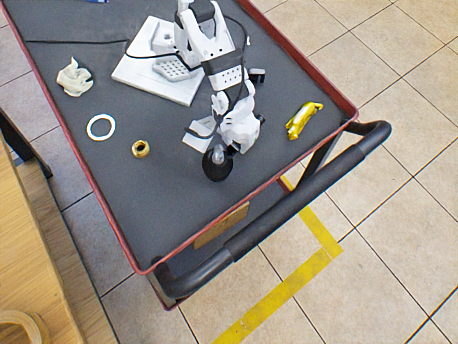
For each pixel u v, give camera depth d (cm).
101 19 95.8
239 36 93.3
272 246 138.9
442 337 124.4
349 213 145.6
